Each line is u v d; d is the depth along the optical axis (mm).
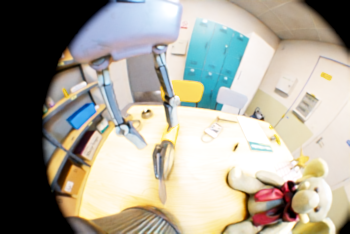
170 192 142
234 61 906
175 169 186
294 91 825
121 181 107
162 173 129
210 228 100
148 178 146
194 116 366
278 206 77
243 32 660
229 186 186
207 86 1232
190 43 635
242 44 661
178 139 255
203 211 129
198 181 180
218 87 1270
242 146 309
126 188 104
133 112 281
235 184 161
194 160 220
